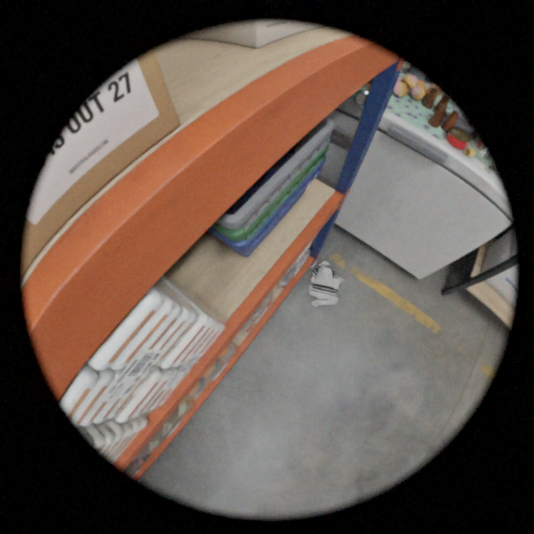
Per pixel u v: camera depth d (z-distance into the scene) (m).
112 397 0.286
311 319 1.319
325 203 0.751
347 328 1.297
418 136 0.716
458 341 1.245
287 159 0.653
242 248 0.525
